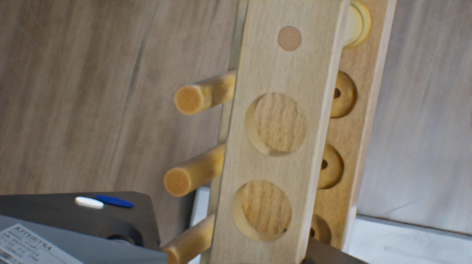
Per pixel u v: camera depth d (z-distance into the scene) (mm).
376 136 410
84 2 402
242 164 181
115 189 405
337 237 221
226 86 198
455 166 412
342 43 174
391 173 411
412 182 411
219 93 194
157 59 404
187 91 186
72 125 403
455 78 411
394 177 411
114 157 404
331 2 169
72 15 401
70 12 401
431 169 412
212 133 406
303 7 171
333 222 221
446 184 412
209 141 406
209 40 405
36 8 401
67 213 162
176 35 404
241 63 177
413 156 411
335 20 169
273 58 175
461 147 412
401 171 411
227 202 184
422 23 409
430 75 410
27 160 402
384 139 410
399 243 402
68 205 169
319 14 170
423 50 410
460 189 413
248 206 229
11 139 402
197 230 208
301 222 179
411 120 410
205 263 236
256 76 176
